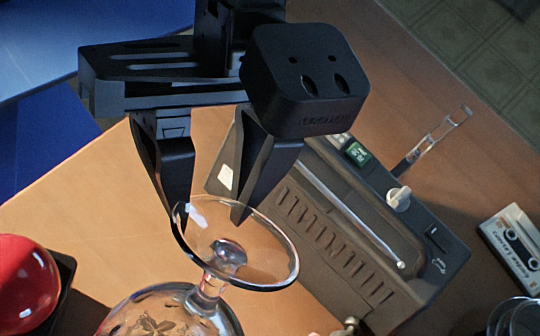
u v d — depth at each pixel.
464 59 2.071
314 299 0.861
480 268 0.946
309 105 0.353
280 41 0.366
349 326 0.818
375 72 1.021
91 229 0.815
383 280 0.752
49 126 1.613
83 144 1.620
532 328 0.865
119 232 0.823
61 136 1.612
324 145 0.729
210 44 0.427
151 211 0.844
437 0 2.130
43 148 1.589
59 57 0.932
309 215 0.767
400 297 0.751
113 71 0.404
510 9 2.189
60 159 1.591
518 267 0.951
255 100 0.368
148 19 0.994
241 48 0.396
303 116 0.358
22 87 0.901
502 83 2.077
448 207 0.968
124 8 0.989
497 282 0.945
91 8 0.974
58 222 0.807
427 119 1.015
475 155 1.015
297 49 0.367
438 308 0.905
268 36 0.366
